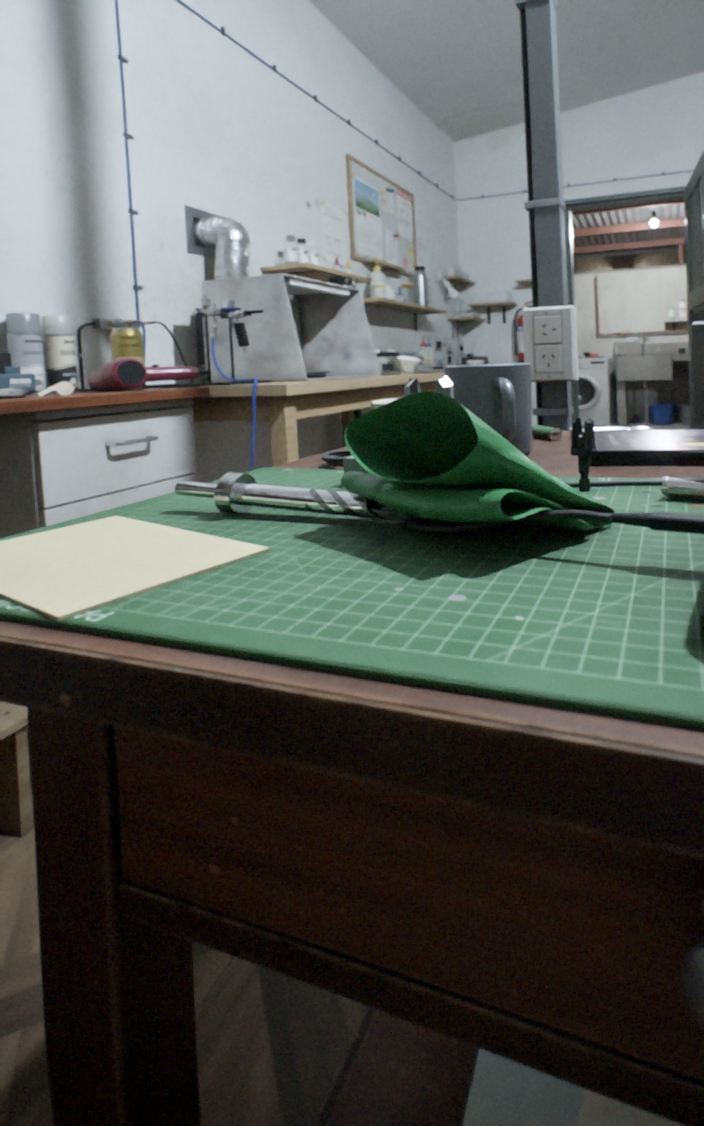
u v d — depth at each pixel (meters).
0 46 1.426
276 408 1.460
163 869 0.256
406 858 0.216
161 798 0.254
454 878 0.210
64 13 1.580
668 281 7.032
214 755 0.243
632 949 0.190
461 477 0.257
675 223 6.316
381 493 0.294
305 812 0.230
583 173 4.156
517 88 3.749
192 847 0.250
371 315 3.164
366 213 3.110
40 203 1.504
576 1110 0.422
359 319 2.105
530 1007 0.203
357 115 3.073
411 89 3.581
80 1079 0.274
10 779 1.011
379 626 0.194
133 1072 0.273
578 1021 0.198
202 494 0.359
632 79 3.836
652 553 0.257
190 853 0.251
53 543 0.300
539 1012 0.202
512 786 0.143
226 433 2.115
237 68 2.214
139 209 1.786
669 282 7.029
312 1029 0.704
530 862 0.200
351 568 0.252
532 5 0.933
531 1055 0.204
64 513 1.118
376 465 0.309
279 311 1.687
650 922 0.188
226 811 0.243
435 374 2.299
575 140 4.160
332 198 2.824
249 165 2.265
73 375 1.488
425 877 0.214
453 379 0.557
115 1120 0.268
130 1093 0.271
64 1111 0.279
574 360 0.916
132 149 1.768
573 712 0.147
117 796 0.266
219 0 2.133
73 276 1.583
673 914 0.185
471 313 4.226
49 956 0.277
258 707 0.167
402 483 0.294
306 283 1.811
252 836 0.239
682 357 6.529
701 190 3.271
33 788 0.275
